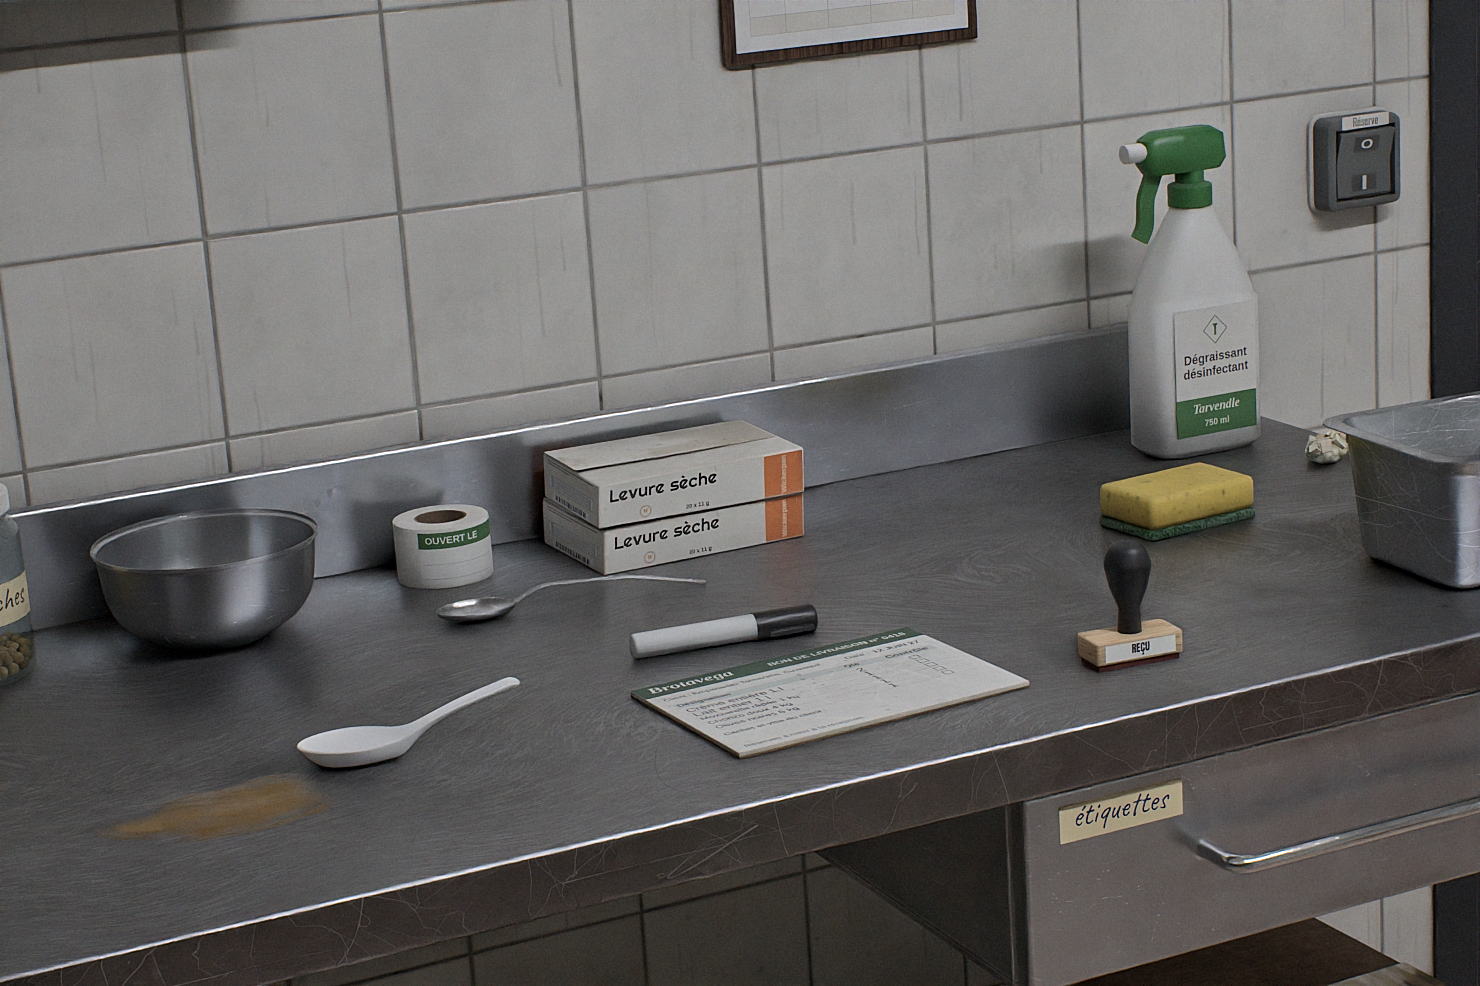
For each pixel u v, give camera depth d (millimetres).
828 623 1974
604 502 2115
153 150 2077
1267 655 1845
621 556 2128
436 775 1728
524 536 2233
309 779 1735
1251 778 1818
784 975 2454
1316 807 1845
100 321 2085
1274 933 2356
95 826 1681
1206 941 1828
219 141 2096
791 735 1743
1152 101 2439
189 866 1609
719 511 2158
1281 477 2272
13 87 2025
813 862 2444
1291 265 2537
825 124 2308
